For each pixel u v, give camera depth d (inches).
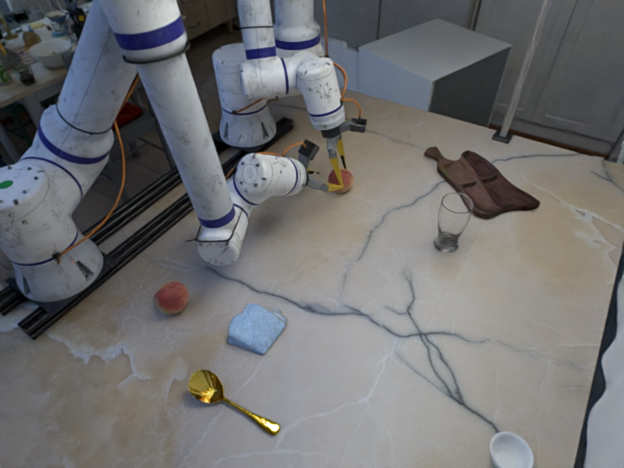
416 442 34.42
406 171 58.38
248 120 58.12
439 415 35.84
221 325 42.34
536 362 38.88
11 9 112.90
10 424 36.24
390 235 50.20
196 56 164.81
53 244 39.74
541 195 54.35
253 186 41.22
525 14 102.34
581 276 45.42
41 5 130.25
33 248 38.78
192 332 41.87
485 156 60.25
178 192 56.50
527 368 38.51
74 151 40.02
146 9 26.34
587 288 44.35
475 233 50.08
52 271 41.06
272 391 37.59
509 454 33.56
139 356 40.24
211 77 152.60
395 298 44.05
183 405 36.94
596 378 57.57
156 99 30.83
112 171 96.70
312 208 53.73
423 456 33.70
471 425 35.23
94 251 44.82
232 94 55.56
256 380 38.32
